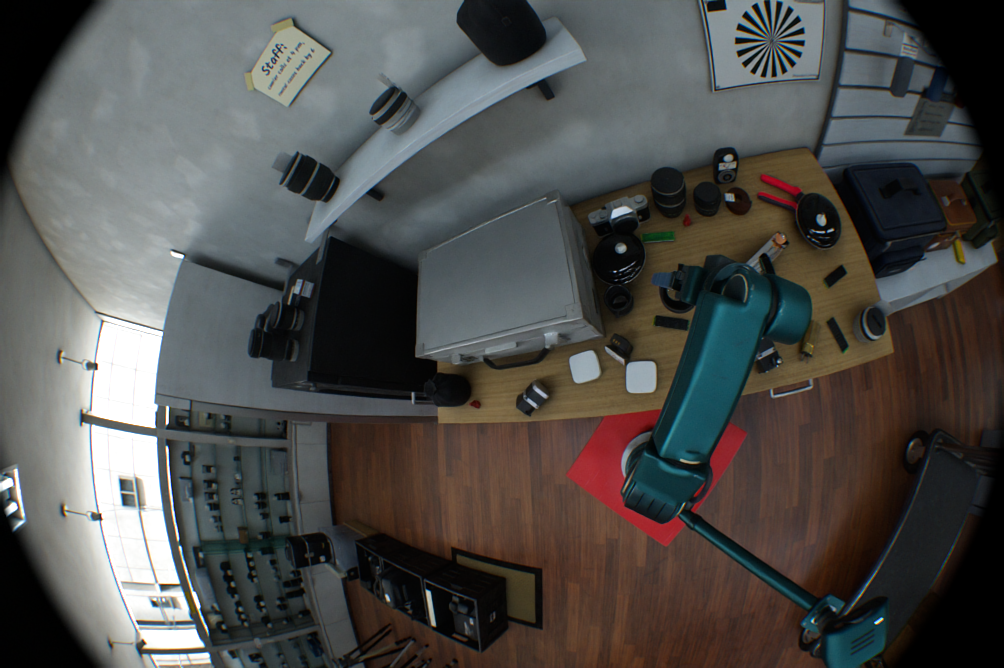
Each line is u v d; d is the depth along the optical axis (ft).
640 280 1.949
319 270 2.256
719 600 2.380
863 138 0.701
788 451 2.556
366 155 1.460
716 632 2.126
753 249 1.487
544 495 4.529
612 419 2.167
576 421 4.546
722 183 1.643
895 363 1.520
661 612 2.821
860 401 1.917
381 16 0.796
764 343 1.277
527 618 3.950
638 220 1.925
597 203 2.254
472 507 5.236
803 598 0.446
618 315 1.868
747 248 1.515
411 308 3.034
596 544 3.818
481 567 4.773
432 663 4.655
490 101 0.969
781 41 0.536
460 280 2.127
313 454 7.927
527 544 4.442
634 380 1.805
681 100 1.250
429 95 1.225
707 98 1.174
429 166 1.910
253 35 0.619
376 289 2.675
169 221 1.620
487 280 1.983
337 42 0.871
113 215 1.084
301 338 2.198
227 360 2.503
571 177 2.076
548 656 3.441
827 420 2.255
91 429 2.191
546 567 4.130
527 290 1.789
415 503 6.073
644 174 1.975
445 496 5.648
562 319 1.618
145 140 0.754
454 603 3.802
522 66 0.857
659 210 1.838
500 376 2.445
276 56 0.800
